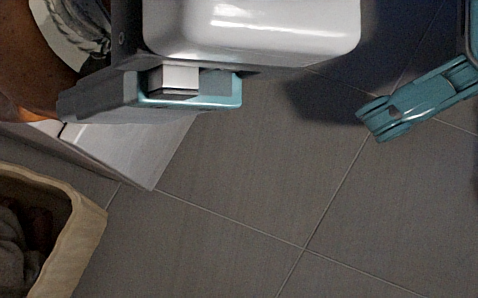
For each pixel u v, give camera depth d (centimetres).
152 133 122.5
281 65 26.6
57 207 155.8
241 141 157.3
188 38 23.5
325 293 153.6
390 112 132.9
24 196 156.2
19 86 36.0
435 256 154.1
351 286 153.7
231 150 157.1
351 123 157.4
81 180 156.9
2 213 145.1
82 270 153.0
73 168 157.2
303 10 24.3
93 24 33.1
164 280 154.4
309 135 157.2
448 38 159.0
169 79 26.9
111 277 154.6
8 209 145.7
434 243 154.4
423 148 156.6
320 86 158.3
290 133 157.3
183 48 24.3
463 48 134.4
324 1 24.7
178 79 27.1
